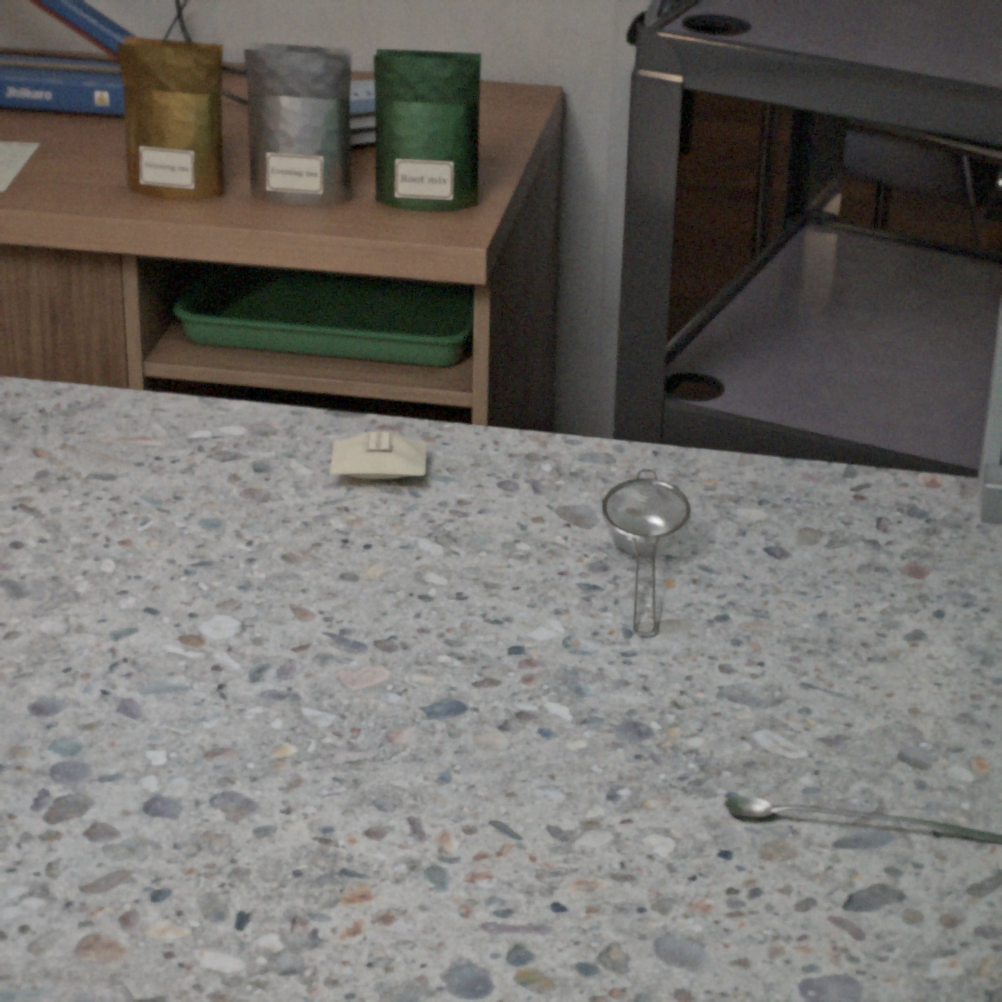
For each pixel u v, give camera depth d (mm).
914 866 1531
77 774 1605
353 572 1854
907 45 2168
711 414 2319
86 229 2428
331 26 2852
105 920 1466
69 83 2671
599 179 2885
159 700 1688
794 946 1457
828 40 2173
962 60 2133
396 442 1987
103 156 2580
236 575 1847
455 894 1498
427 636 1773
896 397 2377
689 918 1481
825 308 2571
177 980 1417
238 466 2008
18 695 1689
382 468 1966
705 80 2167
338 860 1527
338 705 1688
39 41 2929
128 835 1545
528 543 1901
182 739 1645
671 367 2427
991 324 2545
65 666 1725
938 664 1751
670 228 2245
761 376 2413
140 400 2117
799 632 1788
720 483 1998
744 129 5062
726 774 1621
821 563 1881
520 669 1735
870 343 2492
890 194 3591
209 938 1454
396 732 1659
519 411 2726
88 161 2565
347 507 1948
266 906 1483
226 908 1480
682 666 1742
